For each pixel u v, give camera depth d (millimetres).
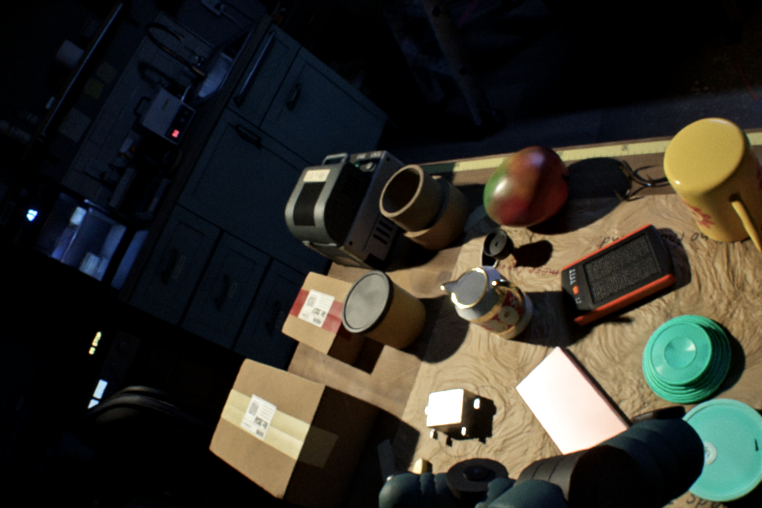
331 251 959
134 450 1263
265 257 2376
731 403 450
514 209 698
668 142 643
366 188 912
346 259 967
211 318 2244
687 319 525
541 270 705
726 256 532
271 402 818
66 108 2360
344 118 2596
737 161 461
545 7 2410
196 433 1137
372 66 2976
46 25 2279
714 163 478
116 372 2146
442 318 795
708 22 1708
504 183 700
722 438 443
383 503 127
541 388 617
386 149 2831
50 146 2328
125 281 2010
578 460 83
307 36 2629
